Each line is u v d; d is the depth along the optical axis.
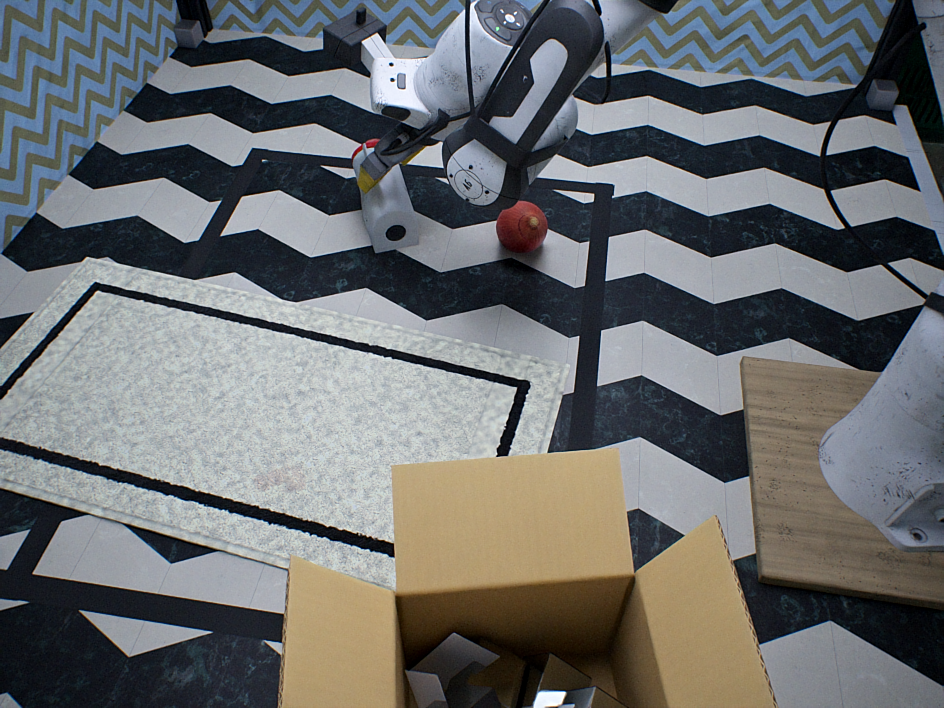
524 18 0.798
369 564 0.767
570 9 0.653
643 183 1.192
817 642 0.724
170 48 1.436
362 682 0.513
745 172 1.213
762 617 0.739
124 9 1.283
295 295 1.022
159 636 0.722
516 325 0.990
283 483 0.827
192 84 1.371
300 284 1.036
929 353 0.664
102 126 1.262
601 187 1.184
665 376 0.936
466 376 0.928
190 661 0.707
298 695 0.471
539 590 0.596
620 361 0.951
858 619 0.739
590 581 0.592
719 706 0.486
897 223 1.133
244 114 1.309
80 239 1.092
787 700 0.689
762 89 1.378
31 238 1.093
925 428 0.699
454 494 0.595
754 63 1.391
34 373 0.924
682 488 0.833
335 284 1.037
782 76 1.400
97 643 0.717
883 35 1.310
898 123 1.315
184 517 0.799
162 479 0.829
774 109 1.335
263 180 1.187
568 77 0.688
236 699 0.685
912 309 1.016
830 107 1.341
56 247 1.080
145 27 1.348
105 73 1.253
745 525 0.804
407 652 0.670
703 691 0.501
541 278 1.048
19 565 0.767
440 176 1.198
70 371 0.927
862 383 0.910
